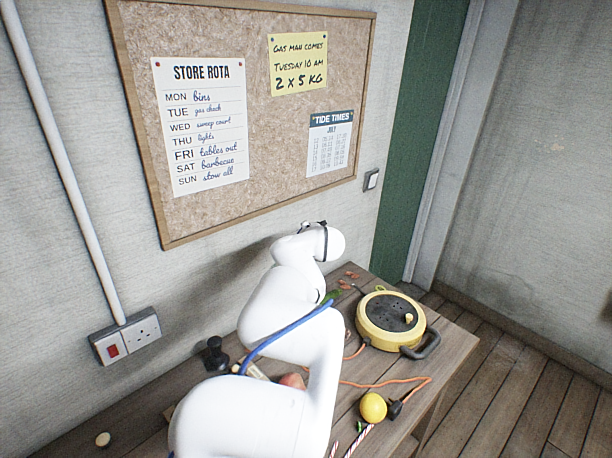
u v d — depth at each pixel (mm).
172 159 773
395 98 1307
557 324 2188
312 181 1148
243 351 1124
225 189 910
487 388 2056
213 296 1059
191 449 377
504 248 2244
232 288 1104
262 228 1086
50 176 635
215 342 1017
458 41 1896
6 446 790
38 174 621
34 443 838
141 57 650
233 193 935
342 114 1115
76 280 747
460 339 1233
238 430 374
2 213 608
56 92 591
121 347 858
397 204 2205
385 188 2006
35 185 625
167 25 658
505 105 1946
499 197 2149
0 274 644
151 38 648
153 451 862
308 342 436
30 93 557
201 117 780
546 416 1937
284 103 930
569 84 1722
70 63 588
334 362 427
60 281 724
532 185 1998
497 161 2081
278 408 391
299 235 711
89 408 909
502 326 2444
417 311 1231
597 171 1769
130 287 845
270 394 403
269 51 833
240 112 846
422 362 1139
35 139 597
